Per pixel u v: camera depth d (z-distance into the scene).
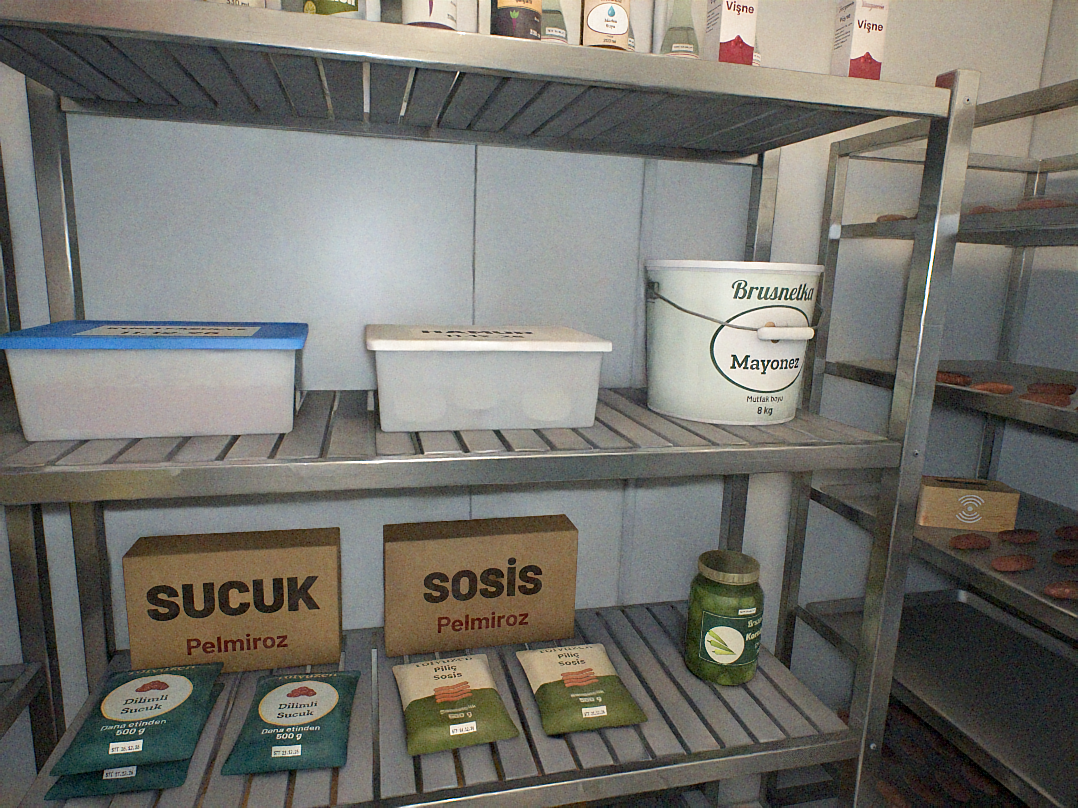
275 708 0.936
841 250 1.321
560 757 0.905
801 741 0.956
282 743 0.871
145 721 0.852
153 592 1.014
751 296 0.902
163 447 0.739
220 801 0.812
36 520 1.019
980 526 1.163
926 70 1.289
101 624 1.077
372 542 1.213
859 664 0.970
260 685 0.995
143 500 1.108
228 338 0.764
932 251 0.836
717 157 1.179
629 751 0.921
